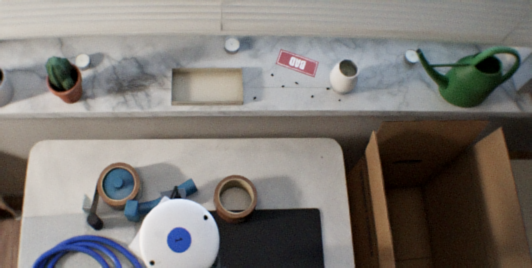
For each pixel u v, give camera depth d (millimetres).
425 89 1157
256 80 1119
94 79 1081
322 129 1355
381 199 1088
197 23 981
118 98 1069
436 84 1165
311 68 1145
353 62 1072
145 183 1126
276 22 997
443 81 1097
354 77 1055
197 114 1094
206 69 1103
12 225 1746
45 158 1123
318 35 1036
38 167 1113
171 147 1165
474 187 1259
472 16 984
